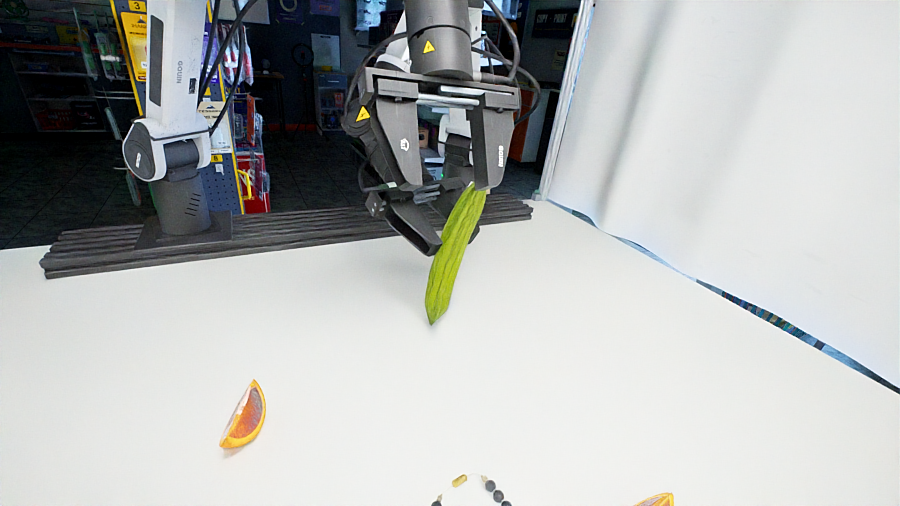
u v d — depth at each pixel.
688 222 0.708
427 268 0.651
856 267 0.525
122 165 3.448
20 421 0.344
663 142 0.736
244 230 0.653
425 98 0.330
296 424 0.368
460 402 0.409
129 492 0.301
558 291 0.624
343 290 0.572
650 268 0.727
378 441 0.361
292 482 0.320
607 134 0.859
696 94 0.676
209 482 0.314
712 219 0.665
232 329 0.476
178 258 0.590
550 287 0.633
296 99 5.127
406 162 0.315
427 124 2.939
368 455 0.347
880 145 0.491
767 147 0.585
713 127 0.658
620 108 0.819
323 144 4.774
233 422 0.329
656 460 0.369
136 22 1.093
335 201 3.146
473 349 0.484
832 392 0.473
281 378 0.416
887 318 0.502
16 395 0.367
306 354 0.450
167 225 0.586
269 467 0.329
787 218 0.583
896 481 0.371
